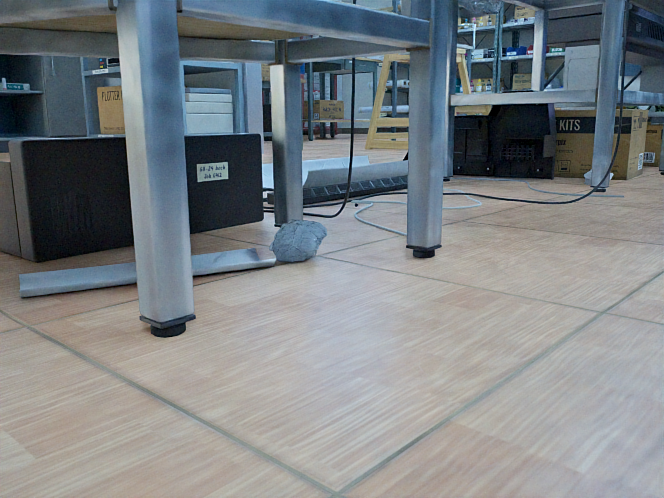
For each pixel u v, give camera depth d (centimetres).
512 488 31.6
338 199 148.8
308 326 56.8
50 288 66.4
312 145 484.0
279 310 61.7
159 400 41.9
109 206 90.8
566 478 32.4
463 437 36.7
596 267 78.4
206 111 339.6
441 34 78.5
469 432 37.3
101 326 57.3
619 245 91.9
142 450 35.6
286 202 100.9
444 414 39.6
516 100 169.5
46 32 80.8
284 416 39.5
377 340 53.0
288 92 97.4
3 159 330.5
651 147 240.7
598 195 149.0
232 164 109.1
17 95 446.7
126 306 63.5
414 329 55.8
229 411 40.3
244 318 59.3
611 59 150.8
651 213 122.6
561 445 35.7
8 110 458.1
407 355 49.6
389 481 32.3
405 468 33.5
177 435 37.2
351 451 35.3
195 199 103.5
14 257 87.3
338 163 205.6
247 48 93.6
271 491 31.5
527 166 198.4
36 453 35.3
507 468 33.4
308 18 61.1
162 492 31.5
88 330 56.3
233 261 82.6
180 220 52.7
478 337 53.6
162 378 45.6
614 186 172.1
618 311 60.4
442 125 81.6
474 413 39.7
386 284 71.2
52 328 56.9
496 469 33.3
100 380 45.3
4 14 52.7
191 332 55.5
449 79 182.5
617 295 65.9
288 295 67.0
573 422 38.4
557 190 163.6
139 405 41.2
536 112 193.8
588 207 131.7
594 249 89.2
